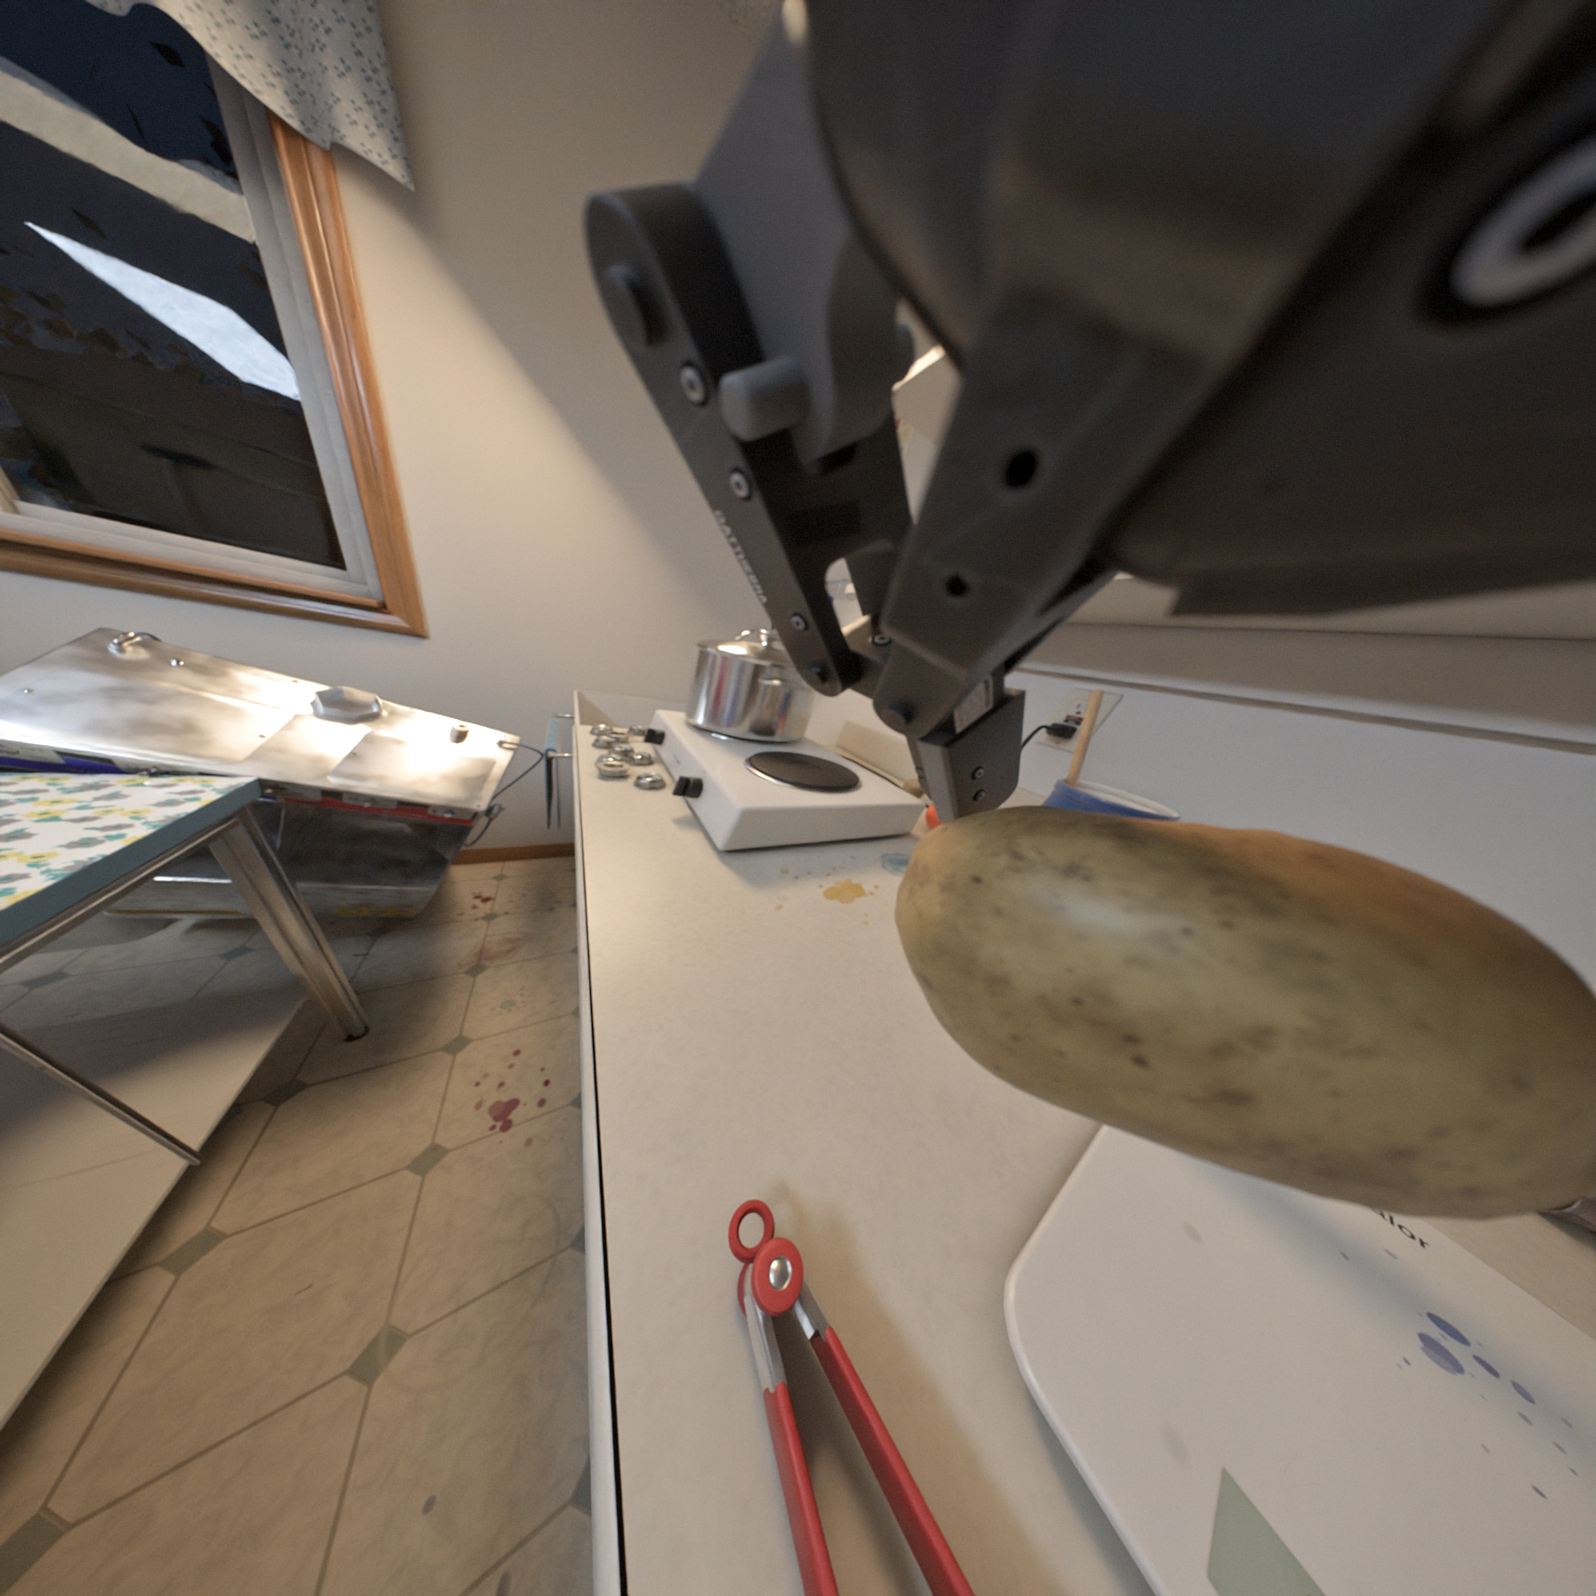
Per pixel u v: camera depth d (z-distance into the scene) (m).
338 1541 0.377
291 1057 0.725
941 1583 0.082
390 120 0.558
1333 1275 0.149
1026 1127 0.191
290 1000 0.653
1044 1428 0.111
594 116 0.653
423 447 0.775
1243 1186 0.173
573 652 1.104
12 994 0.725
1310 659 0.365
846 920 0.318
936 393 0.502
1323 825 0.371
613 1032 0.191
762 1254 0.116
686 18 0.639
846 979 0.257
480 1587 0.372
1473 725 0.299
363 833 0.829
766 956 0.261
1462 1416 0.121
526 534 0.917
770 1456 0.099
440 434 0.775
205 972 0.831
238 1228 0.535
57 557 0.665
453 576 0.903
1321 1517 0.100
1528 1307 0.153
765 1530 0.090
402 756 0.621
